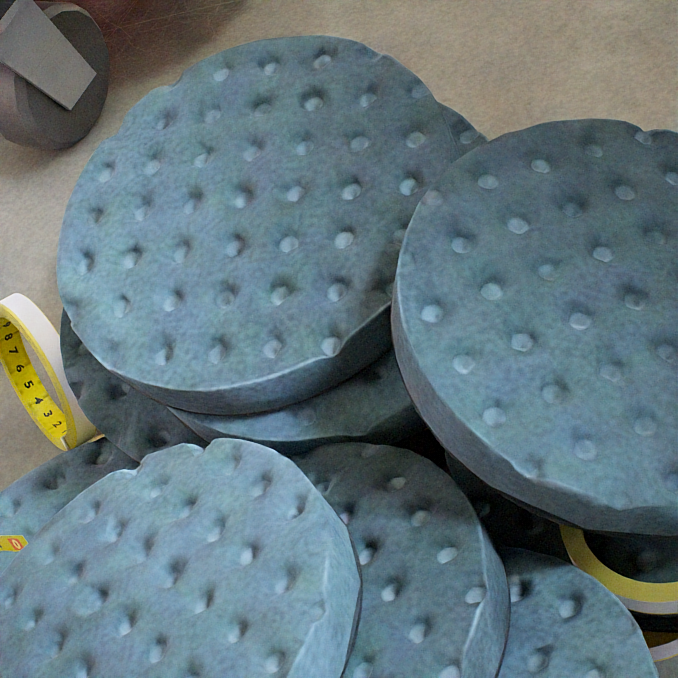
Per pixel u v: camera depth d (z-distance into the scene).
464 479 0.763
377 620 0.684
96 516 0.769
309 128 0.813
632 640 0.667
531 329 0.700
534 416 0.676
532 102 1.013
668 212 0.740
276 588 0.683
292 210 0.790
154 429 0.840
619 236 0.729
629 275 0.717
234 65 0.855
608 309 0.706
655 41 1.016
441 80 1.049
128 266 0.817
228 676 0.657
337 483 0.750
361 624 0.686
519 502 0.685
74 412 0.897
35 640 0.730
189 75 0.861
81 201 0.842
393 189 0.782
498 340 0.694
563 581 0.699
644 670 0.656
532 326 0.701
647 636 0.754
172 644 0.683
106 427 0.849
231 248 0.799
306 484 0.710
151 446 0.835
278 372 0.752
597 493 0.662
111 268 0.812
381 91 0.813
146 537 0.739
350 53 0.832
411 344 0.692
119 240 0.819
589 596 0.689
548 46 1.040
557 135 0.762
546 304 0.705
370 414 0.767
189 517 0.731
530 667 0.682
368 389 0.772
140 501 0.758
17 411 0.977
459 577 0.682
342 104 0.814
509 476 0.674
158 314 0.790
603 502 0.662
